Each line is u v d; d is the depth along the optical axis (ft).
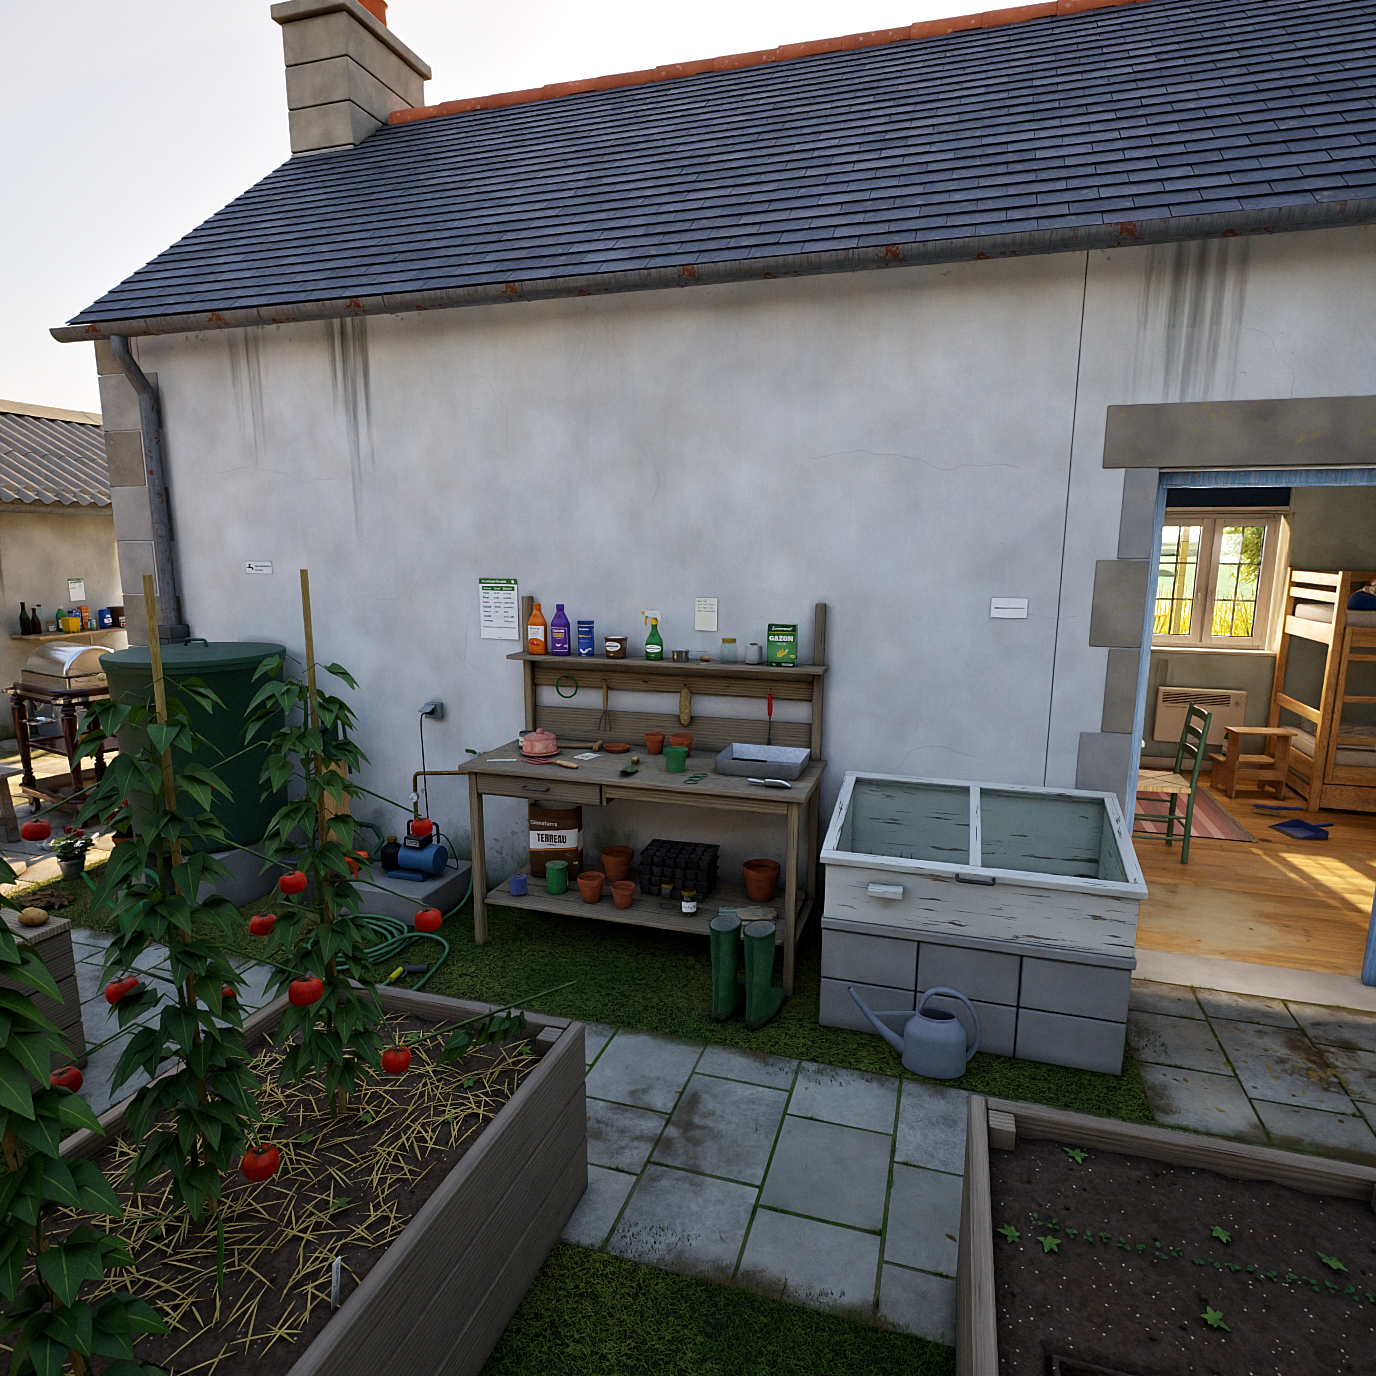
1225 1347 4.810
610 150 15.493
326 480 14.439
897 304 11.331
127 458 15.610
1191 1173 6.130
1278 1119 8.979
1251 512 21.457
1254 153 10.549
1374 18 12.685
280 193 17.888
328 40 18.830
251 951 12.543
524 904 12.482
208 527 15.347
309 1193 5.857
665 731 13.258
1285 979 11.869
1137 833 17.823
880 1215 7.674
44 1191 3.749
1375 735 19.979
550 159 15.826
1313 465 10.390
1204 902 14.404
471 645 14.141
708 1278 7.003
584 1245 7.334
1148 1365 4.682
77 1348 3.786
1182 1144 6.172
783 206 12.281
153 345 15.032
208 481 15.175
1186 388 10.516
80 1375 3.978
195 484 15.271
